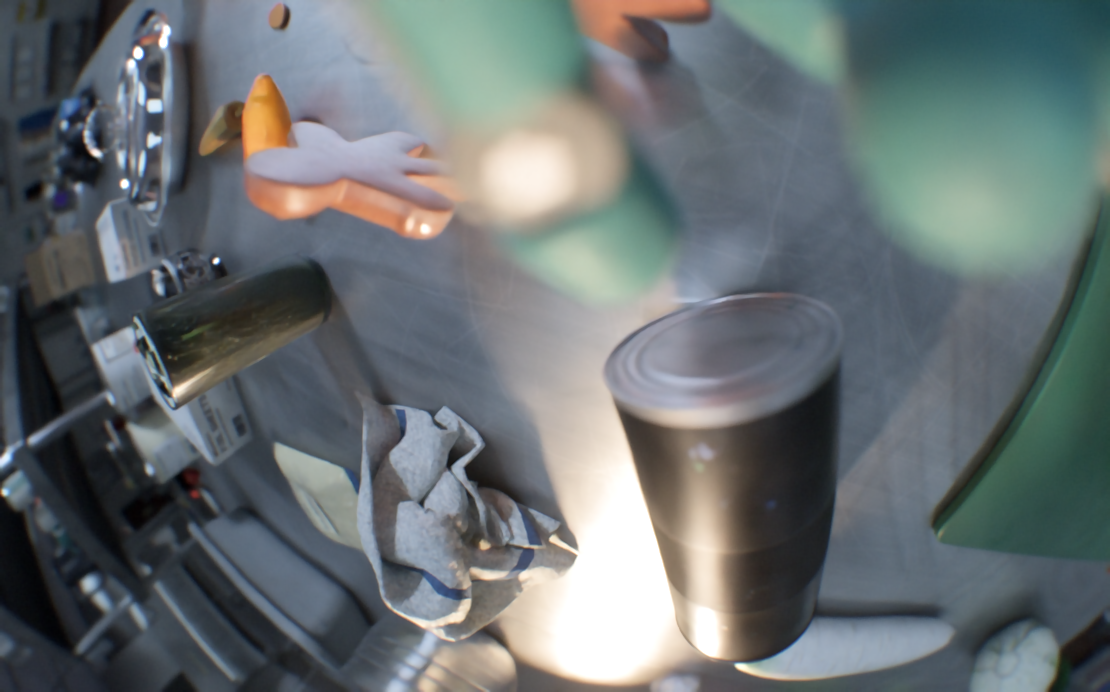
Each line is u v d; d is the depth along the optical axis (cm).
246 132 20.1
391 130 21.3
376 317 27.9
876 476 18.5
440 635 23.5
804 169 14.6
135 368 48.5
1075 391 8.7
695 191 17.1
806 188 14.9
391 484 27.8
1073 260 7.9
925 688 24.4
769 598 13.0
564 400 24.6
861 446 18.3
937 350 14.5
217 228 33.2
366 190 13.0
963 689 21.6
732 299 18.1
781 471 10.6
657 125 16.4
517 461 28.5
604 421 24.2
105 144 46.8
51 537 148.8
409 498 27.7
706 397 11.2
